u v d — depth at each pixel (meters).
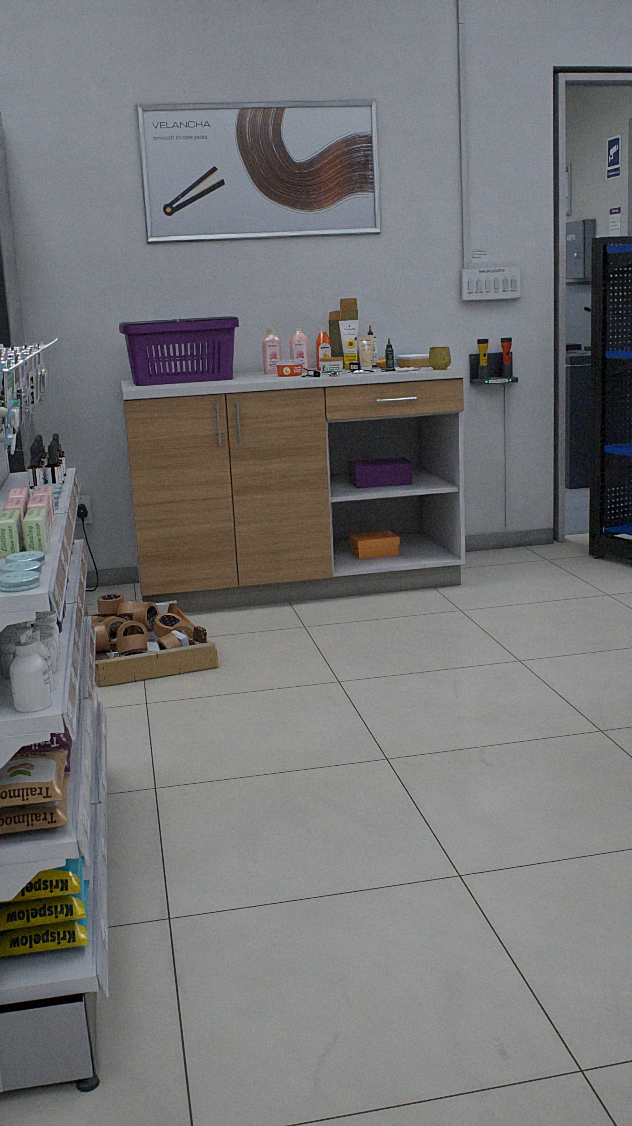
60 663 1.728
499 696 3.156
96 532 4.581
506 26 4.422
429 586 4.347
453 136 4.485
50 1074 1.619
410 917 2.058
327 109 4.360
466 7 4.375
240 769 2.752
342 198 4.453
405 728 2.959
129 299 4.389
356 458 4.690
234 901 2.144
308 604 4.202
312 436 4.044
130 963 1.955
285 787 2.638
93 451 4.501
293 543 4.125
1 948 1.648
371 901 2.120
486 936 1.984
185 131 4.276
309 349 4.576
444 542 4.497
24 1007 1.592
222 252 4.416
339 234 4.480
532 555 4.788
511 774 2.645
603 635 3.653
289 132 4.352
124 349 4.430
